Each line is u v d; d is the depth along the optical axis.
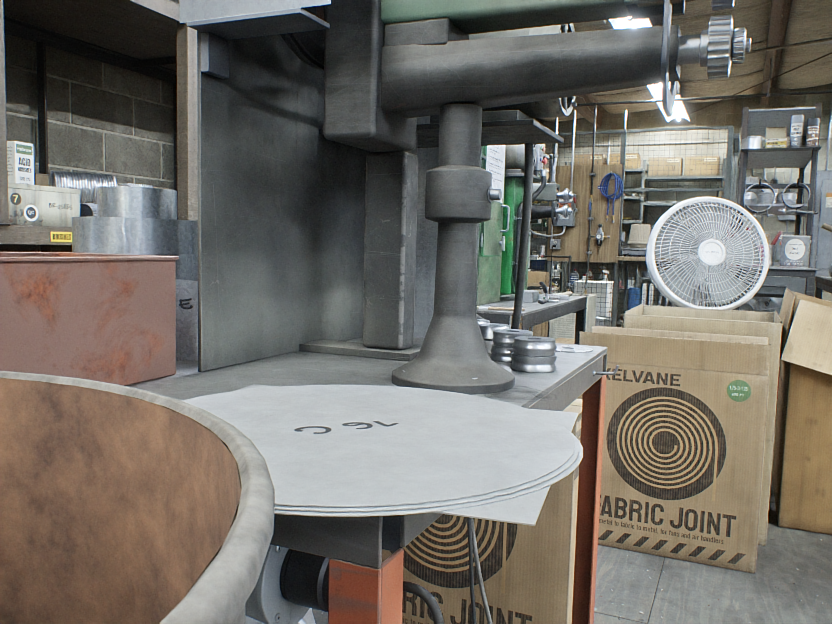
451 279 0.893
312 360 1.074
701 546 2.298
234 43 0.973
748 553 2.244
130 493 0.447
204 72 0.919
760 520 2.454
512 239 3.069
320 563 0.612
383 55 0.891
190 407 0.401
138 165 3.434
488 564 1.637
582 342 2.396
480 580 1.478
